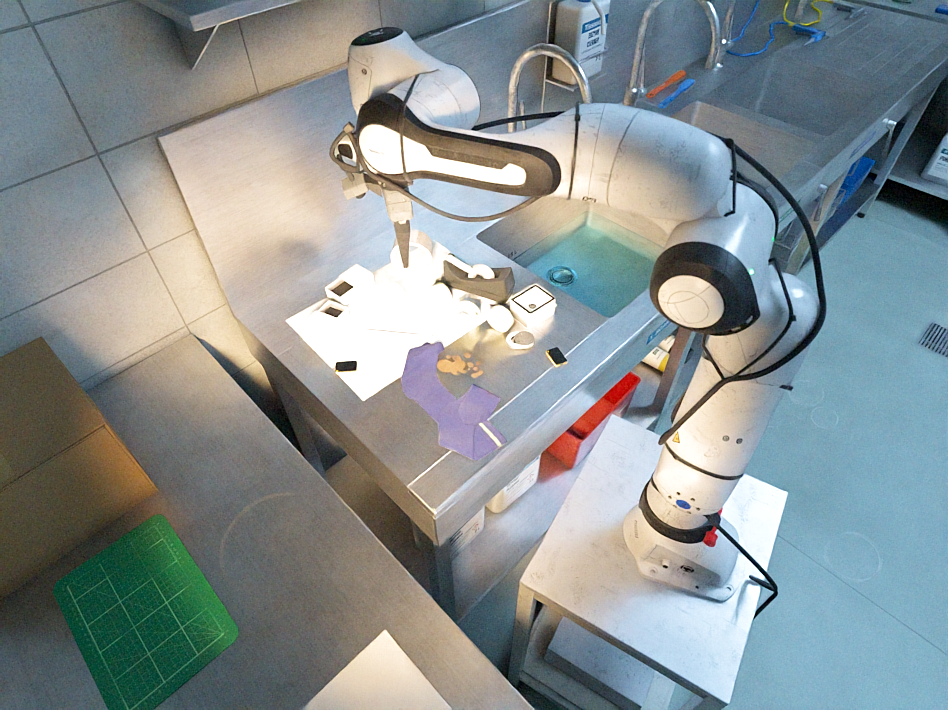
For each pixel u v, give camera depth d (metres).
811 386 2.290
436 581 1.267
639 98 1.878
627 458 1.238
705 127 1.999
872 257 2.821
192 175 1.068
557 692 1.457
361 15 1.158
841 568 1.802
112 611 0.863
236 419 1.103
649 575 1.060
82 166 0.948
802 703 1.557
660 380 2.069
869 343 2.439
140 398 1.141
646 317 1.269
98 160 0.960
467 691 0.788
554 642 1.444
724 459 0.777
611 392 1.974
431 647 0.826
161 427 1.093
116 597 0.877
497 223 1.524
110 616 0.858
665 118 0.622
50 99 0.870
